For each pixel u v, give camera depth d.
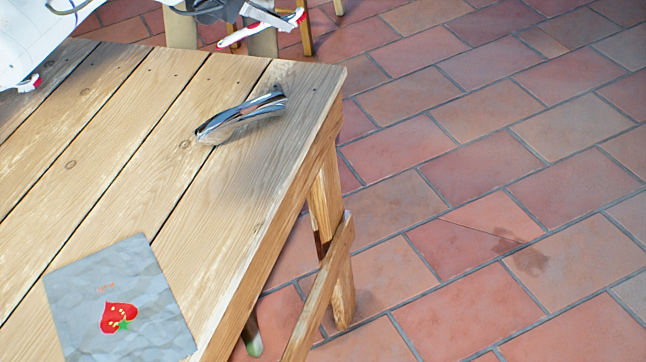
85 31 3.215
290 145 1.214
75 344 0.961
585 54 2.596
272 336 1.864
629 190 2.078
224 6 1.054
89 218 1.144
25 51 0.887
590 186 2.110
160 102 1.359
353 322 1.863
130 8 3.322
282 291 1.970
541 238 1.993
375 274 1.972
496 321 1.809
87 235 1.116
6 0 0.882
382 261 2.003
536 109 2.403
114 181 1.204
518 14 2.851
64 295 1.028
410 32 2.857
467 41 2.757
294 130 1.243
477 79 2.569
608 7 2.803
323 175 1.444
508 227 2.034
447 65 2.657
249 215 1.102
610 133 2.268
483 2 2.954
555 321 1.787
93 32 3.198
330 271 1.532
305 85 1.338
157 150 1.251
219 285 1.006
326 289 1.524
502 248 1.981
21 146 1.313
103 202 1.168
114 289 1.024
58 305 1.015
